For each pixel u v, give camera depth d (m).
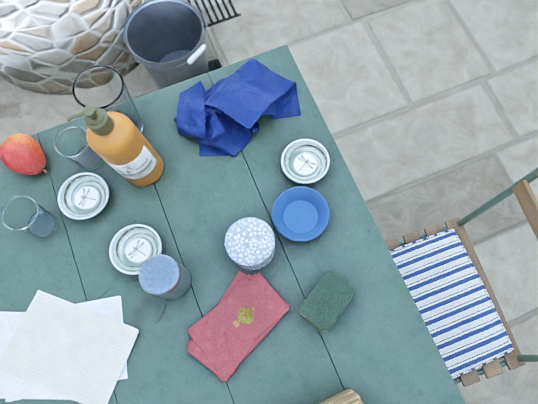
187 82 0.947
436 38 1.874
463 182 1.693
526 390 1.487
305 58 1.839
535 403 1.476
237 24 1.882
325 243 0.852
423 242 1.126
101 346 0.792
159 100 0.934
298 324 0.809
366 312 0.816
